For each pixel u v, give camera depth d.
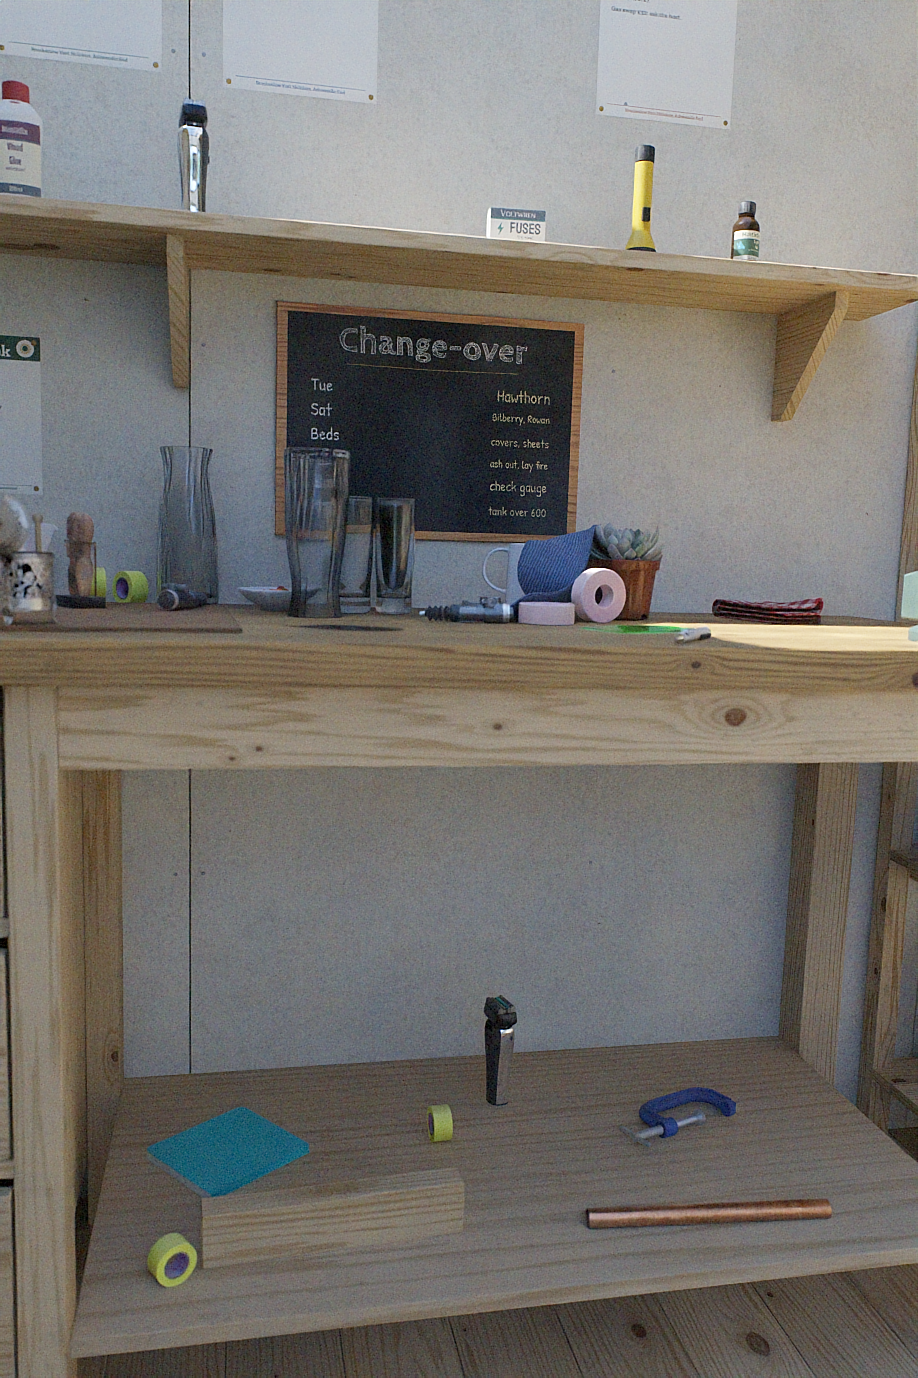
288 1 1.501
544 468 1.648
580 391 1.644
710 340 1.683
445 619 1.343
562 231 1.616
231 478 1.568
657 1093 1.648
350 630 1.165
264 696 1.046
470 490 1.630
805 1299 1.482
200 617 1.219
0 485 1.508
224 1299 1.172
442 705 1.081
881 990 1.841
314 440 1.575
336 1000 1.699
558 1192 1.386
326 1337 1.383
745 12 1.629
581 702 1.110
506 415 1.626
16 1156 1.050
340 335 1.564
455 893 1.716
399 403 1.593
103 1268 1.216
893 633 1.387
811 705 1.161
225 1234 1.220
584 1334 1.402
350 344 1.568
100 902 1.537
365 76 1.534
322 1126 1.526
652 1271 1.239
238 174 1.518
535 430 1.637
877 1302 1.479
